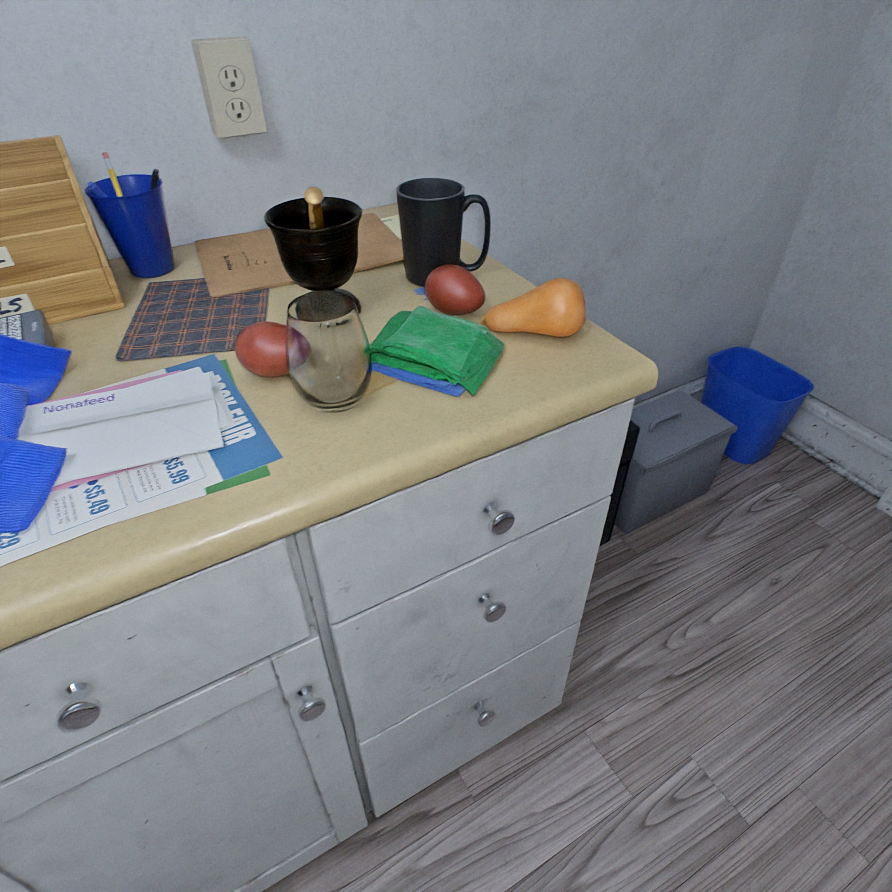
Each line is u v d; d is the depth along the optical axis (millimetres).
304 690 697
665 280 1602
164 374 640
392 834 1124
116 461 538
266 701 685
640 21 1131
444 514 647
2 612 434
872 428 1759
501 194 1192
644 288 1577
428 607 737
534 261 1334
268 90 888
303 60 889
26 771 554
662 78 1230
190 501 515
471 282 725
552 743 1248
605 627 1456
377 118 989
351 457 557
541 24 1039
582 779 1195
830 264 1709
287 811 867
